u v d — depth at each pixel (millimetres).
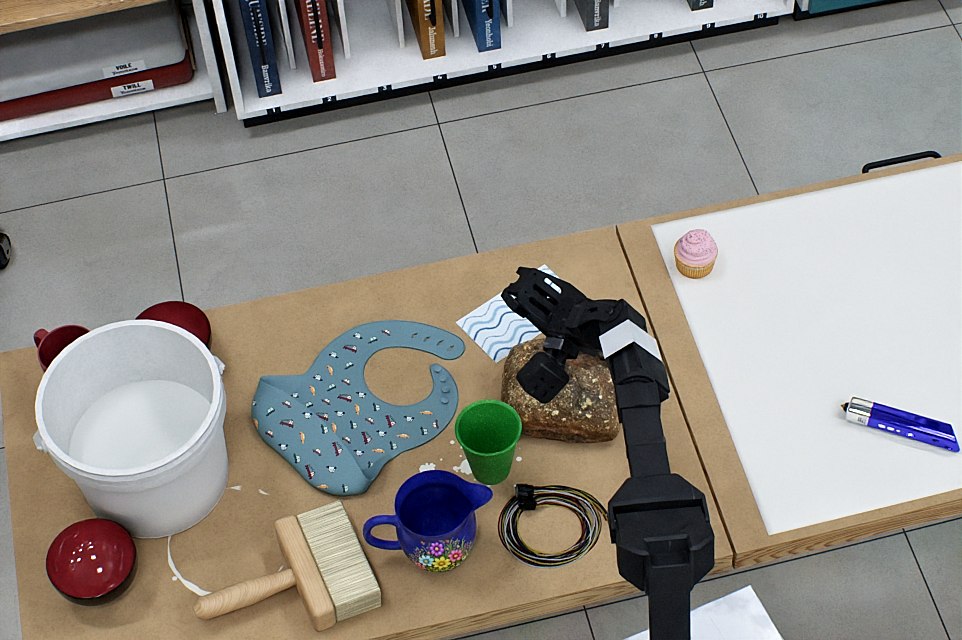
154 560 2187
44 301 3465
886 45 3806
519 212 3554
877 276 2414
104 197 3628
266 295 3450
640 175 3601
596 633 2970
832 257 2438
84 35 3662
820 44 3816
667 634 1729
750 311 2386
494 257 2464
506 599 2133
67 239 3562
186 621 2132
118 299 3460
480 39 3672
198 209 3596
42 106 3662
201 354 2149
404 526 2065
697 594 3006
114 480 2048
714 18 3739
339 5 3582
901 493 2199
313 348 2380
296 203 3594
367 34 3752
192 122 3749
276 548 2191
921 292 2394
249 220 3571
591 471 2241
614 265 2446
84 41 3650
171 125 3746
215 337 2398
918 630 2942
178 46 3639
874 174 2529
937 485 2203
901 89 3723
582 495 2212
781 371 2323
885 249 2443
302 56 3719
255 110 3627
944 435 2217
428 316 2405
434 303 2418
